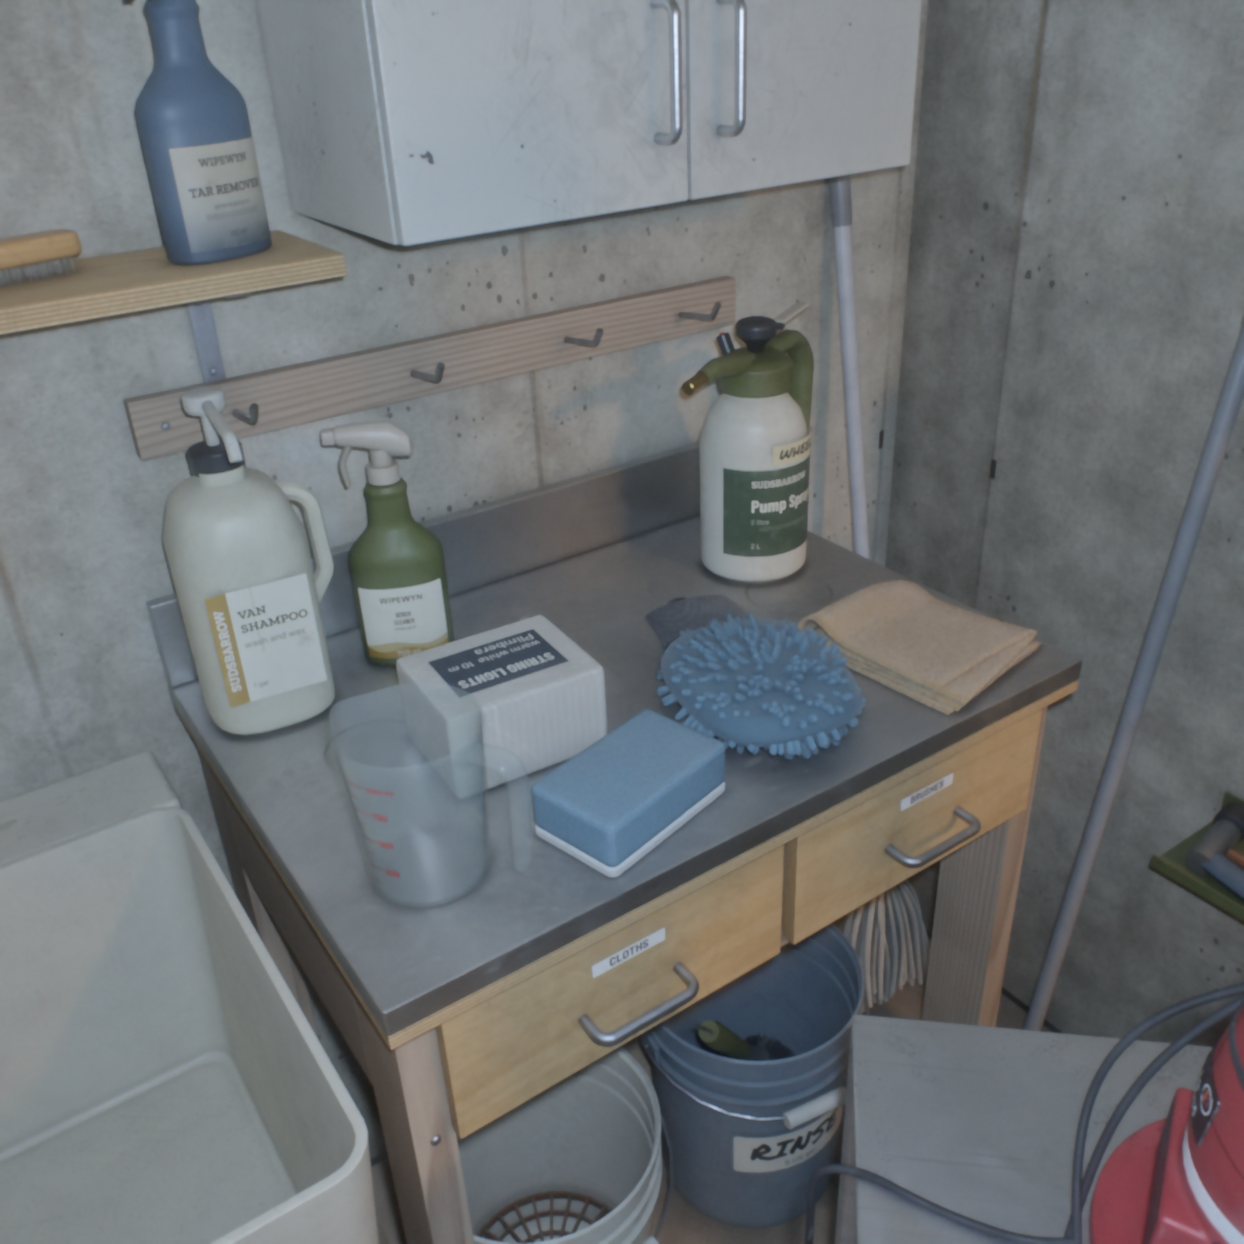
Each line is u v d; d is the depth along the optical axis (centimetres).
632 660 124.5
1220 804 150.6
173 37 93.8
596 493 146.2
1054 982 159.3
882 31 114.6
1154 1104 75.5
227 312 114.9
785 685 109.0
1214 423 129.6
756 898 104.9
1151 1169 70.2
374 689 121.5
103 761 125.3
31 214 102.1
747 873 102.7
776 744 104.6
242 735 114.9
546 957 90.3
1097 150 137.3
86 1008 113.8
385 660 125.1
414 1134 93.1
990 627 123.0
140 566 119.5
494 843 98.6
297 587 109.3
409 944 88.4
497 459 139.4
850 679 110.1
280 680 112.5
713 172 109.5
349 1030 102.2
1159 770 157.0
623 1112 148.9
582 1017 96.7
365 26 88.4
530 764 106.2
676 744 101.3
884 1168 72.3
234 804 118.1
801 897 109.1
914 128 157.5
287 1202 74.2
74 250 98.2
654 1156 131.3
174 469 117.7
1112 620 155.9
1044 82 140.3
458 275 127.5
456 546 137.2
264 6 104.0
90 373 109.8
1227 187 126.1
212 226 99.3
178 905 115.6
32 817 111.1
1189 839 147.2
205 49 96.6
